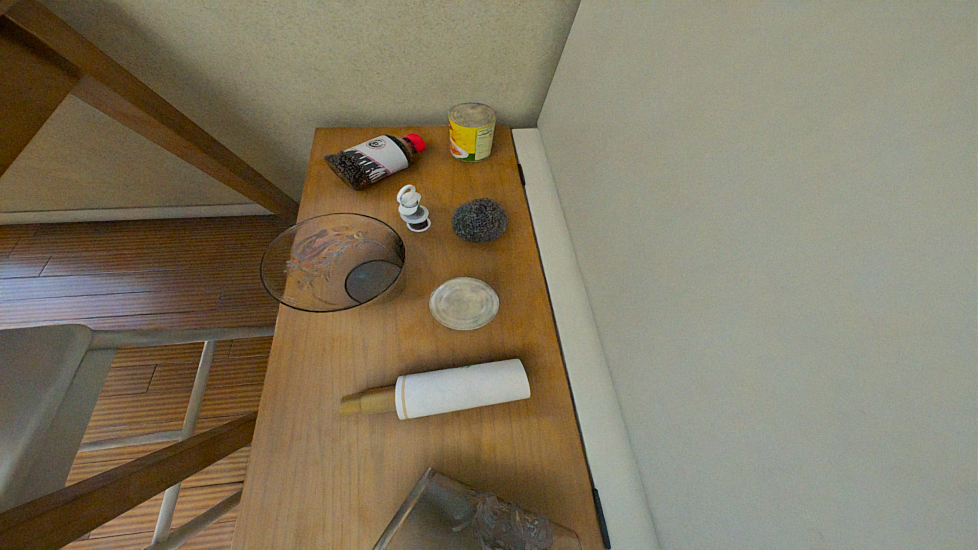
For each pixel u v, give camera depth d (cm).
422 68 47.4
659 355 28.3
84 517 30.7
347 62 45.3
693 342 23.9
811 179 15.2
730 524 21.9
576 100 41.2
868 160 13.1
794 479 17.2
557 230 48.4
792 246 16.3
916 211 11.8
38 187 72.2
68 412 37.2
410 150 48.5
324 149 53.5
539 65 48.4
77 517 30.1
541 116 56.6
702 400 23.5
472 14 39.7
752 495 20.0
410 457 33.1
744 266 19.1
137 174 69.9
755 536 20.0
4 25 28.7
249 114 54.2
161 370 73.8
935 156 11.3
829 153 14.4
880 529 13.7
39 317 77.8
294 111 54.3
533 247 46.6
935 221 11.4
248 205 88.6
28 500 33.0
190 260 87.5
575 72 40.7
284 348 37.6
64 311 78.9
